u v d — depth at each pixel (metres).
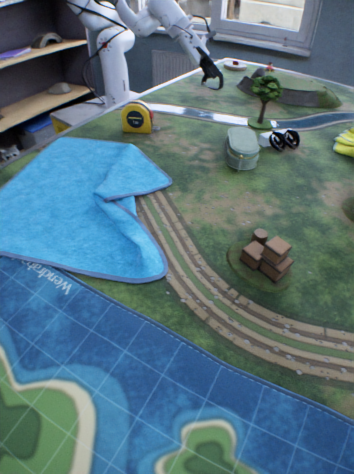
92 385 0.258
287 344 0.295
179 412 0.245
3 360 0.268
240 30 1.755
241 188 0.493
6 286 0.331
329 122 0.736
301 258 0.382
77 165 0.527
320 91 0.808
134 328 0.299
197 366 0.273
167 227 0.417
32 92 1.947
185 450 0.223
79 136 0.619
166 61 2.116
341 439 0.224
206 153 0.577
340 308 0.327
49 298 0.322
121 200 0.449
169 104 0.768
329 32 1.465
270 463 0.215
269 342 0.297
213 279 0.353
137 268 0.355
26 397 0.245
